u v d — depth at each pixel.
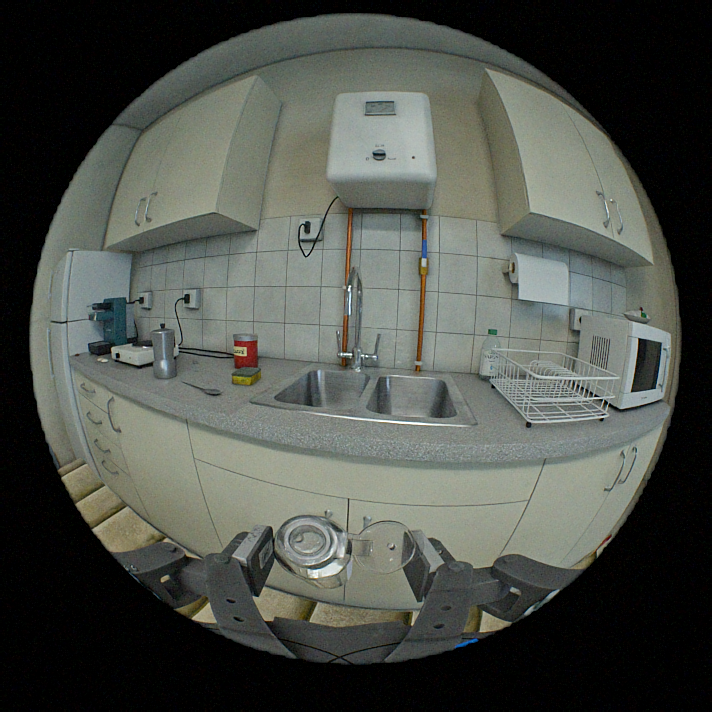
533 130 0.601
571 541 0.488
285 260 1.150
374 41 0.825
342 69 0.980
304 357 1.181
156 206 0.889
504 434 0.518
